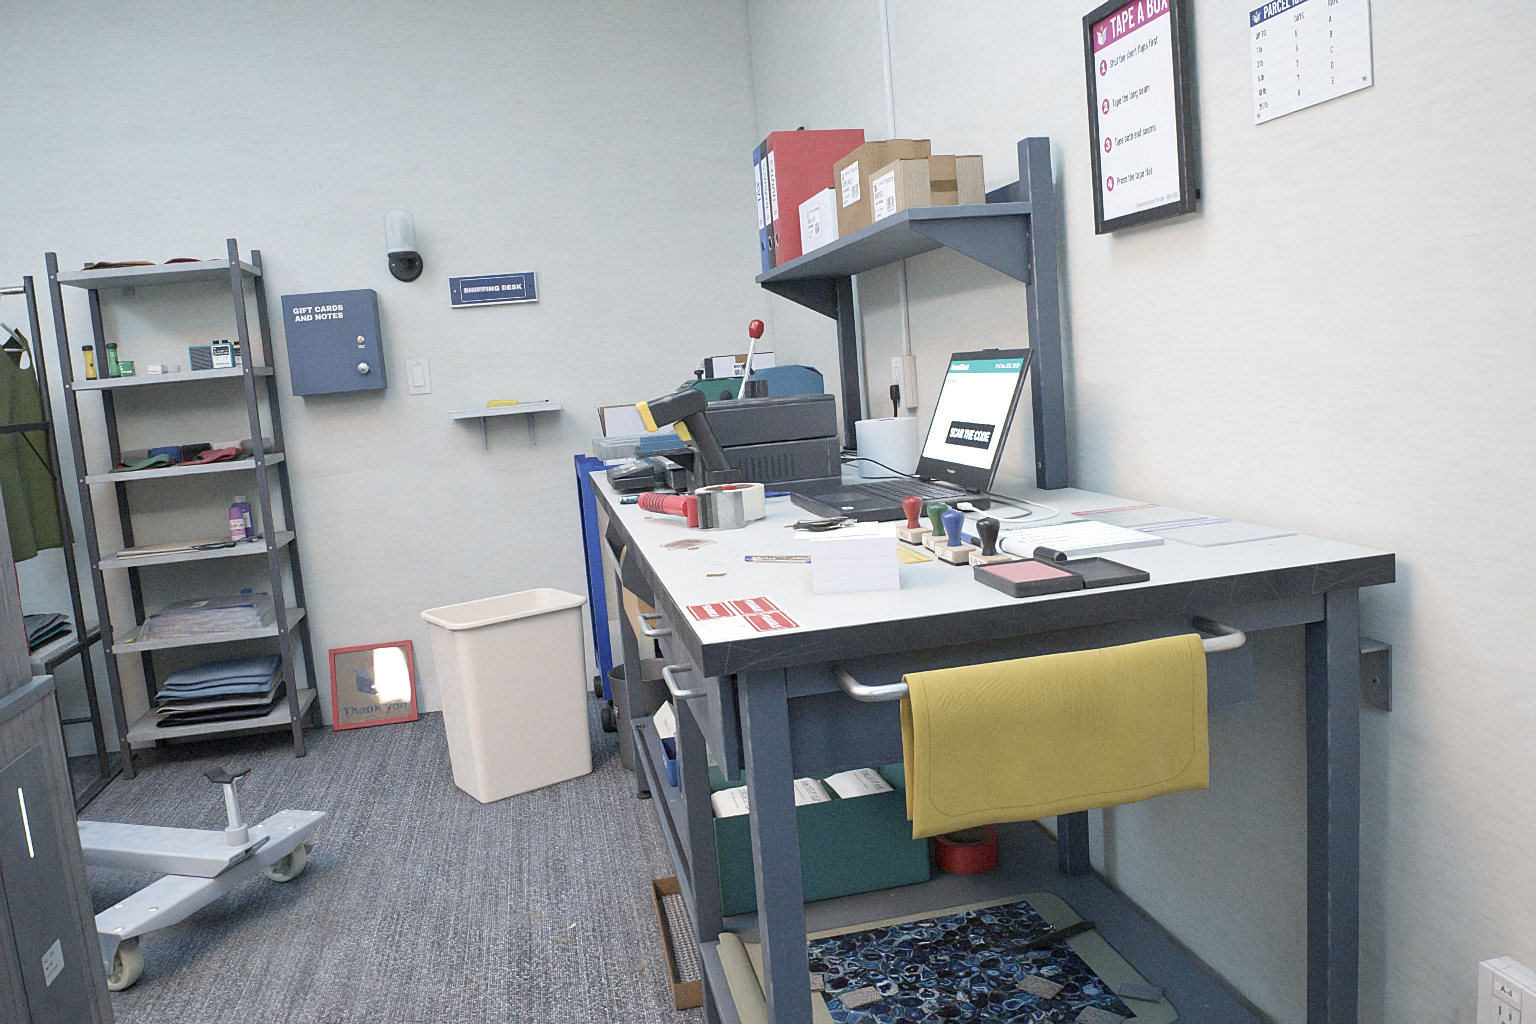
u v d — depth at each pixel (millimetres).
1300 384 1327
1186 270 1532
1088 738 1052
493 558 4012
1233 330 1444
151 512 3770
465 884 2595
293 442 3837
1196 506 1571
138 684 3820
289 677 3576
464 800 3127
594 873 2603
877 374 2951
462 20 3796
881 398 2940
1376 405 1207
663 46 3936
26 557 3248
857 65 2833
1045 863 1974
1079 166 1789
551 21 3853
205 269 3402
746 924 1848
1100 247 1754
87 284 3478
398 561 3949
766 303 4105
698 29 3953
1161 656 1061
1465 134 1047
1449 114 1063
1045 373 1862
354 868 2726
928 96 2388
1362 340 1217
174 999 2163
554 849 2754
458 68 3811
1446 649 1143
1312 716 1241
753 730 1087
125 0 3583
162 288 3702
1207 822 1623
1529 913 1065
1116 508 1612
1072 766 1052
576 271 3962
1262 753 1476
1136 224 1593
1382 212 1166
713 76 3981
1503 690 1075
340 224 3791
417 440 3918
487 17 3811
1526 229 994
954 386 1960
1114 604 1114
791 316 3819
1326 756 1223
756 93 3976
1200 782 1083
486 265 3900
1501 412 1044
